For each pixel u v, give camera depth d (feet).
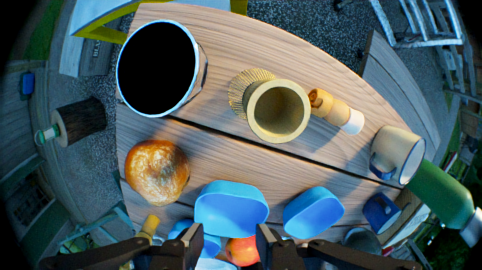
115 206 1.689
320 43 2.458
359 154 0.663
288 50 0.470
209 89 0.519
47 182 4.080
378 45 1.216
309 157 0.651
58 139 1.575
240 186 0.598
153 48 0.292
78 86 2.349
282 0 2.077
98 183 3.754
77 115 1.871
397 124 0.601
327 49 2.506
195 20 0.409
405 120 1.666
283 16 2.239
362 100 0.547
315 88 0.478
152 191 0.458
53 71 1.812
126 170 0.455
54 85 2.048
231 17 0.414
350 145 0.637
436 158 4.379
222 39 0.448
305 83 0.520
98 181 3.714
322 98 0.448
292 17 2.242
